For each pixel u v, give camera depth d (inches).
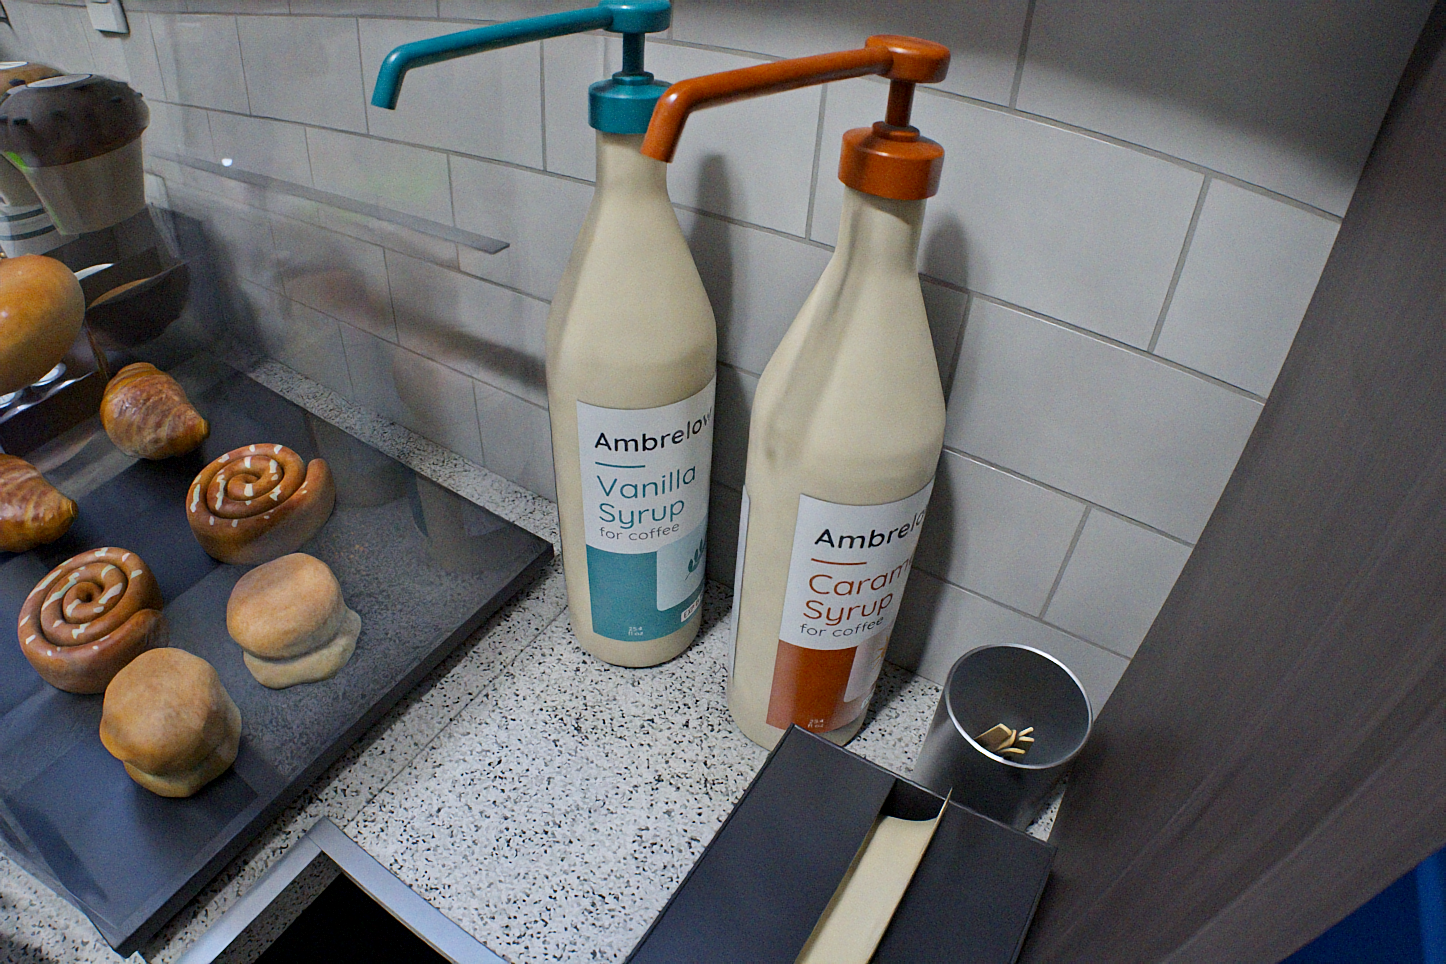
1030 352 12.80
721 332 15.81
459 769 15.36
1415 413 5.18
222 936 11.81
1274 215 9.69
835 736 15.87
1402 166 7.08
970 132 11.39
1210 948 5.44
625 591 15.99
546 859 14.10
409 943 24.02
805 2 11.48
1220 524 11.46
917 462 11.81
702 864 11.56
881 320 10.83
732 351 15.92
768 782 12.74
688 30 12.67
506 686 17.03
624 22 10.39
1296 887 4.67
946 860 11.80
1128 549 13.69
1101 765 13.06
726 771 15.91
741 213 14.16
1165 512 12.95
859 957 10.77
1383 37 7.84
